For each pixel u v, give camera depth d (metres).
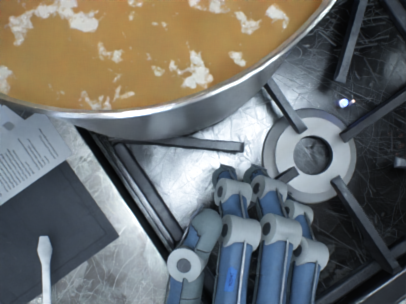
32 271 0.804
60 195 0.807
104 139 0.840
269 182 0.611
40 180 0.808
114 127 0.518
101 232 0.807
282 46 0.399
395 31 0.848
